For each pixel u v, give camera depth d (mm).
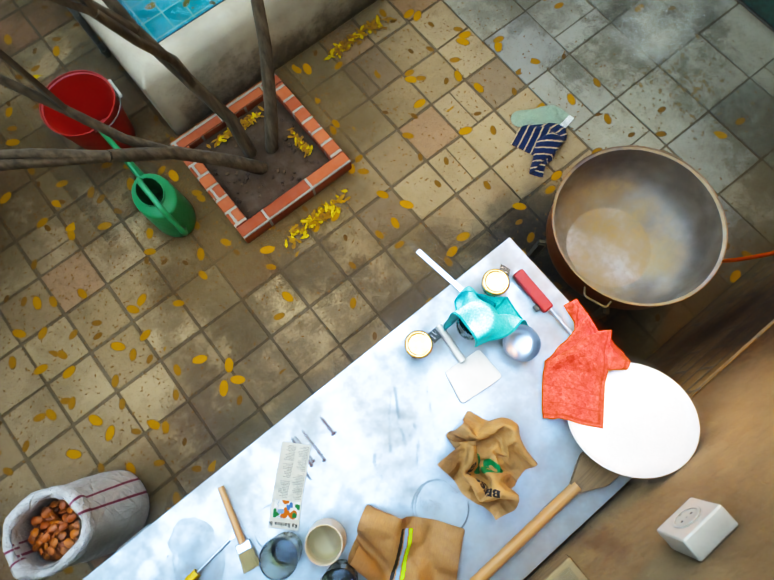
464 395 1245
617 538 1037
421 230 2247
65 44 2492
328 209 2265
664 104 2380
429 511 1190
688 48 2448
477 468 1204
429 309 1304
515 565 1162
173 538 1183
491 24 2496
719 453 1041
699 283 1648
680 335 2046
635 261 1886
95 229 2263
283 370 2107
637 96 2391
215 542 1180
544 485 1201
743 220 2240
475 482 1137
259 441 1232
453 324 1294
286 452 1224
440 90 2413
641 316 2144
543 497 1195
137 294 2192
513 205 2269
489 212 2263
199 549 1177
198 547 1178
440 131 2361
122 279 2209
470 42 2472
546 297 1291
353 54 2463
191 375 2107
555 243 1690
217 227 2260
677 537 820
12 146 2364
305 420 1242
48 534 1647
